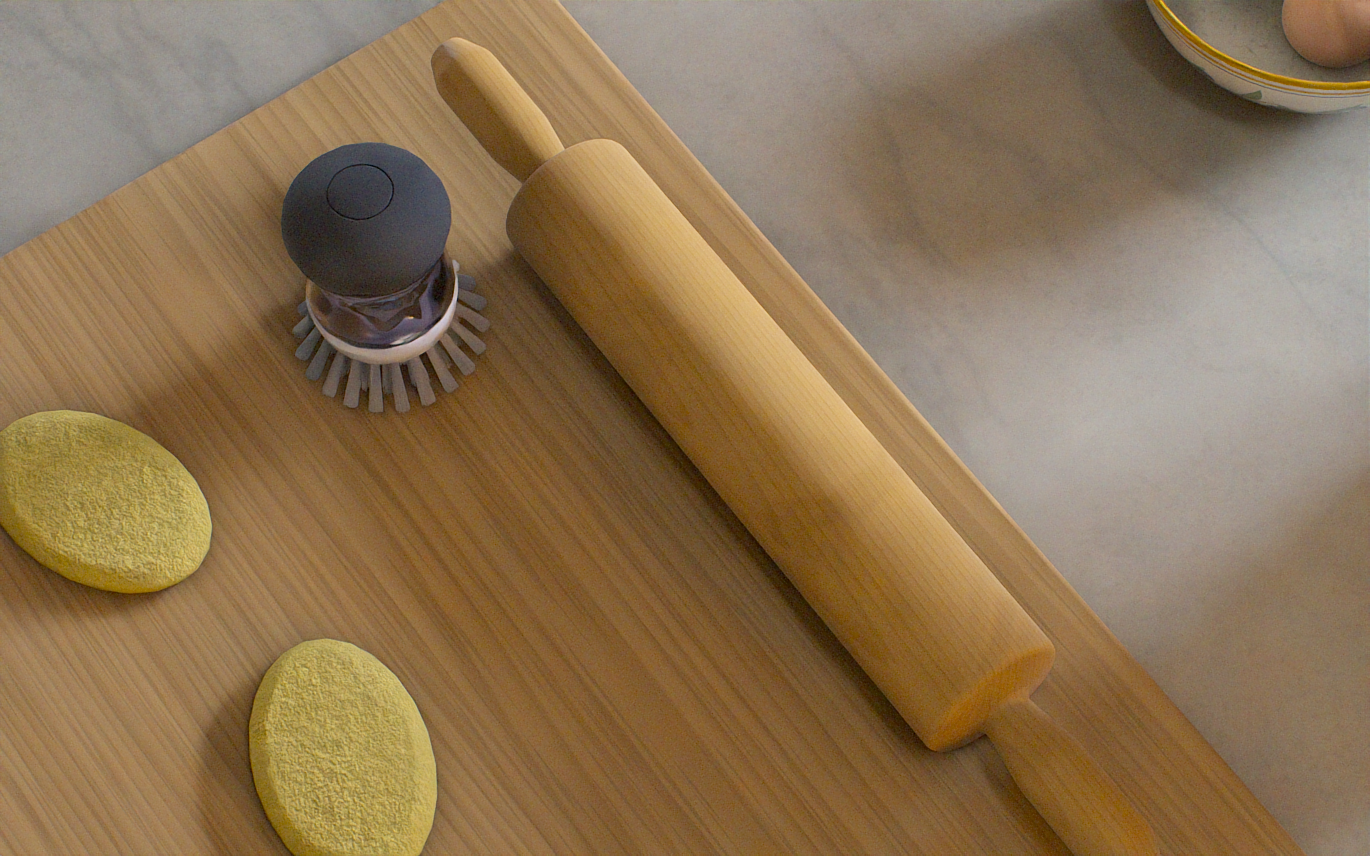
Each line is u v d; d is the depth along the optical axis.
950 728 0.973
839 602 0.990
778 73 1.168
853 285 1.120
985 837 0.992
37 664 1.031
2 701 1.024
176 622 1.038
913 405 1.094
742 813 0.998
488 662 1.027
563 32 1.158
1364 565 1.058
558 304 1.098
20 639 1.036
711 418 1.018
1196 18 1.164
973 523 1.050
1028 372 1.100
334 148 1.134
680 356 1.026
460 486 1.061
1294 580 1.056
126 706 1.022
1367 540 1.063
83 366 1.089
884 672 0.983
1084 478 1.078
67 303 1.102
